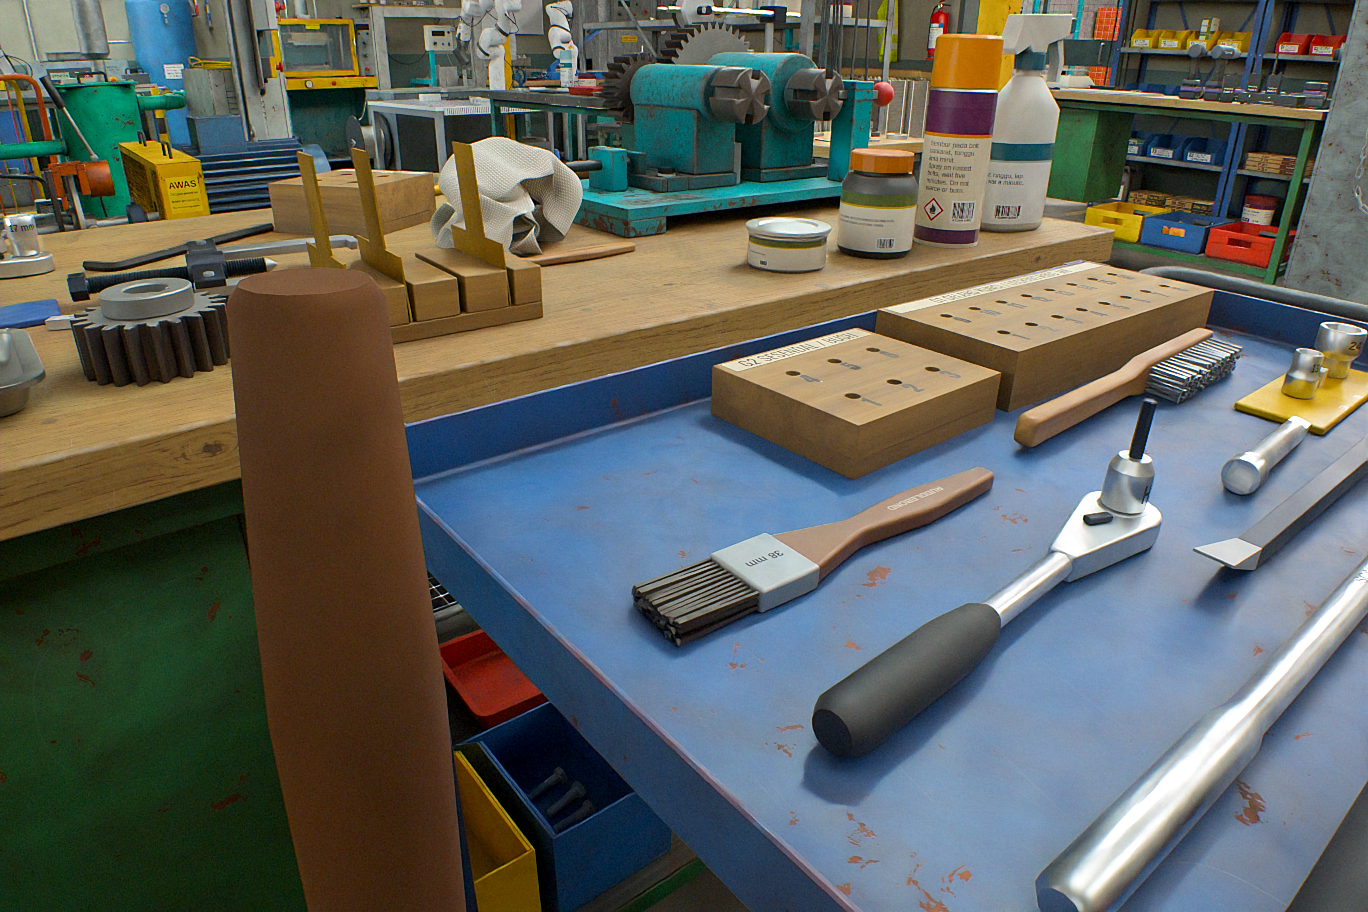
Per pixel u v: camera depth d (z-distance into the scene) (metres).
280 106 3.525
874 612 0.372
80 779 0.542
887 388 0.527
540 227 0.862
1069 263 0.860
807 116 1.007
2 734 0.502
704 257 0.804
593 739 0.296
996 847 0.260
